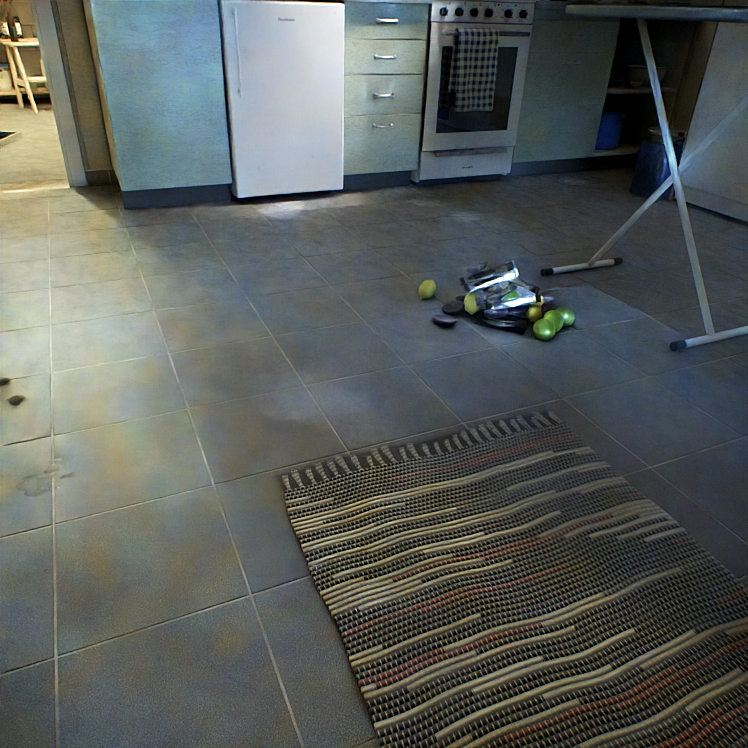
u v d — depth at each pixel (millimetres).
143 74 2602
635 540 1174
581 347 1855
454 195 3298
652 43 3909
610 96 4286
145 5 2490
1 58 5493
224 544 1142
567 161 3808
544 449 1407
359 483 1289
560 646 975
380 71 2999
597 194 3411
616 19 3387
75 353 1729
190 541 1146
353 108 3032
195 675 920
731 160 2953
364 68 2962
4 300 2009
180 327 1884
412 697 891
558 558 1131
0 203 2915
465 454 1382
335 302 2077
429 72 3080
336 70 2877
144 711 871
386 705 878
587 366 1757
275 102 2835
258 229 2709
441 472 1328
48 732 842
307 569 1098
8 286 2104
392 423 1488
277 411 1516
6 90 5415
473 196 3293
